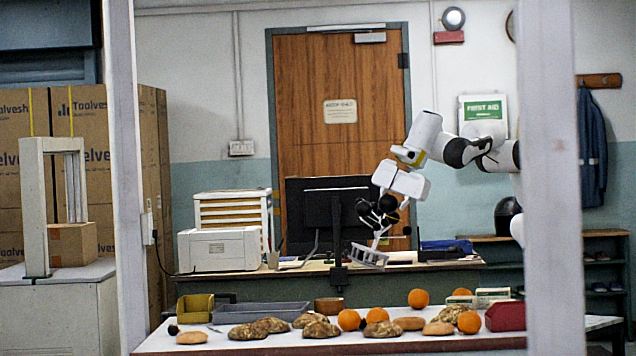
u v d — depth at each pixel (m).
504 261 8.409
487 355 3.690
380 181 4.134
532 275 2.468
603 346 7.987
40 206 6.019
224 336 3.950
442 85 8.380
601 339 8.252
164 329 4.162
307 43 8.400
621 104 8.344
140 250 5.718
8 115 7.173
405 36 8.372
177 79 8.439
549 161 2.458
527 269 2.513
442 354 3.695
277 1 8.397
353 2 8.364
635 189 8.362
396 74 8.388
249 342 3.809
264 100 8.424
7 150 7.181
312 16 8.393
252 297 5.839
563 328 2.469
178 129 8.451
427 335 3.771
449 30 8.365
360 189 5.926
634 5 8.317
